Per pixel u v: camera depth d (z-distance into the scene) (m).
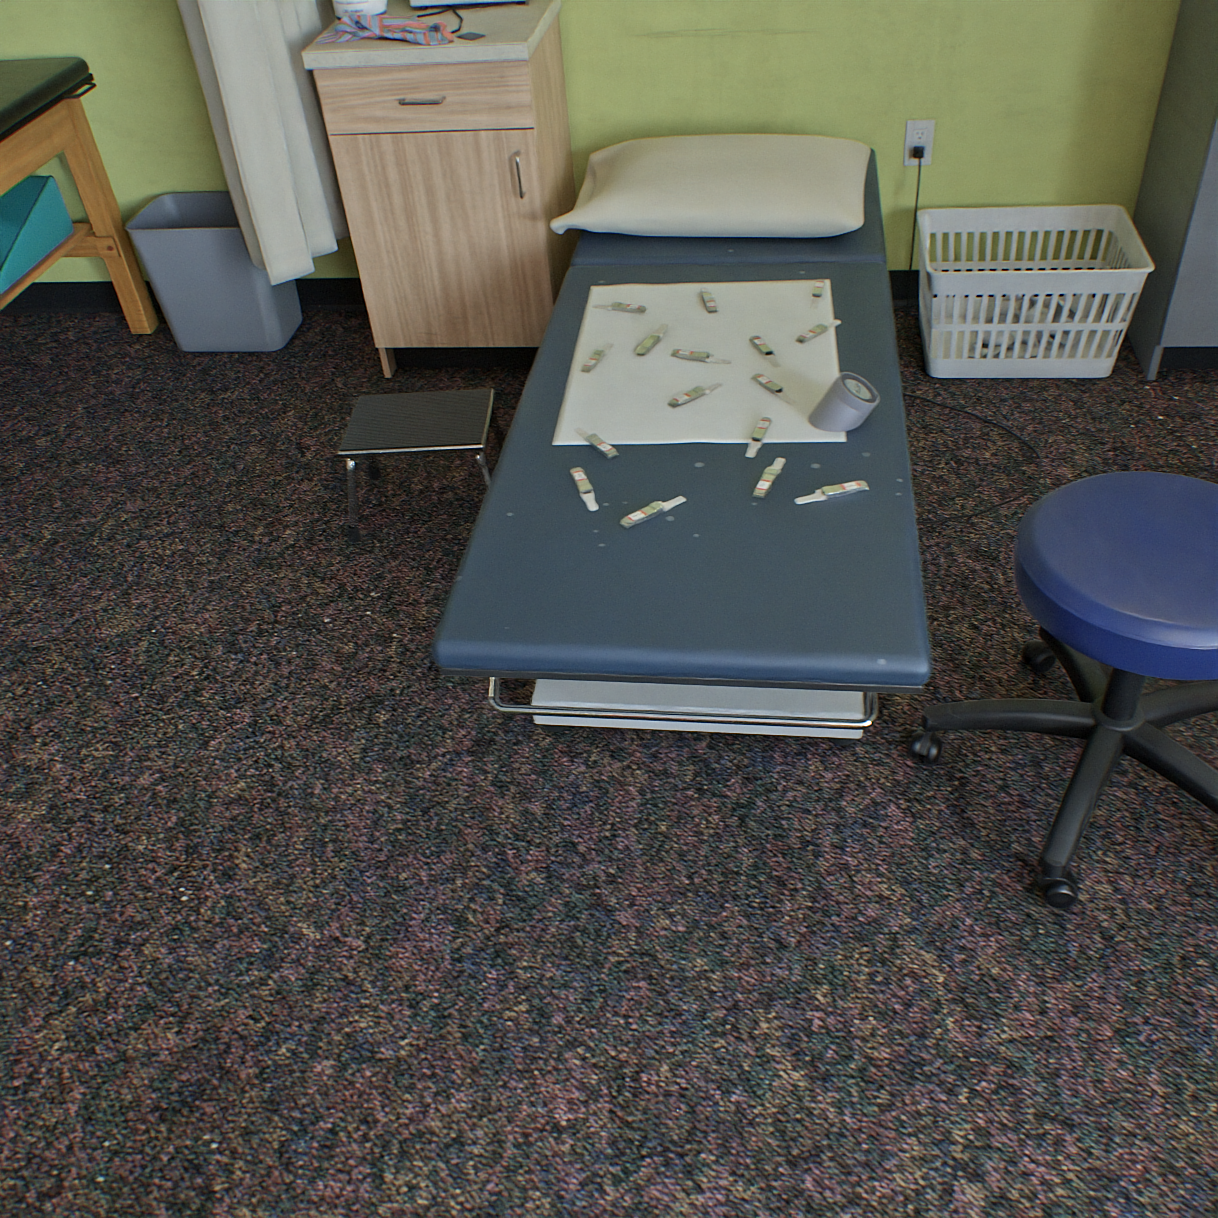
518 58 2.568
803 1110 1.564
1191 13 2.645
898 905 1.796
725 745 2.074
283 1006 1.744
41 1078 1.685
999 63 2.863
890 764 2.012
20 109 2.836
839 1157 1.513
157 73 3.158
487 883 1.886
